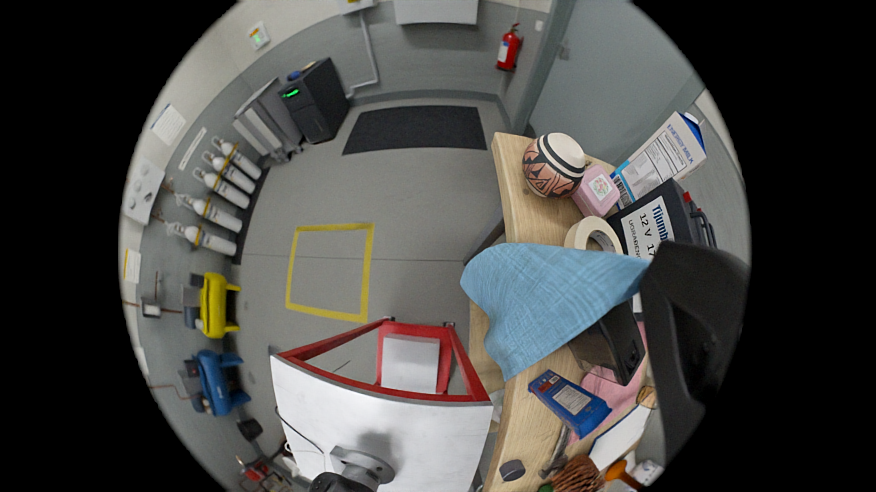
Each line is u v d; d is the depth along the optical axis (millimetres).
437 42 907
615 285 81
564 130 753
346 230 1187
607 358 103
